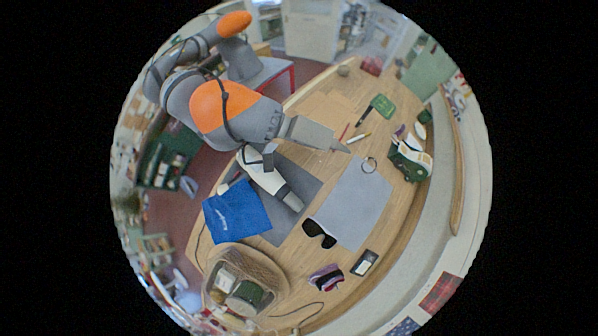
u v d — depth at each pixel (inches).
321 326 8.61
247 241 13.84
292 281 12.89
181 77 3.99
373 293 9.47
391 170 15.42
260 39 62.24
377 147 15.96
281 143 15.91
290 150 15.76
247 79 18.50
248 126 7.34
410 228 11.91
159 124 20.64
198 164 52.01
